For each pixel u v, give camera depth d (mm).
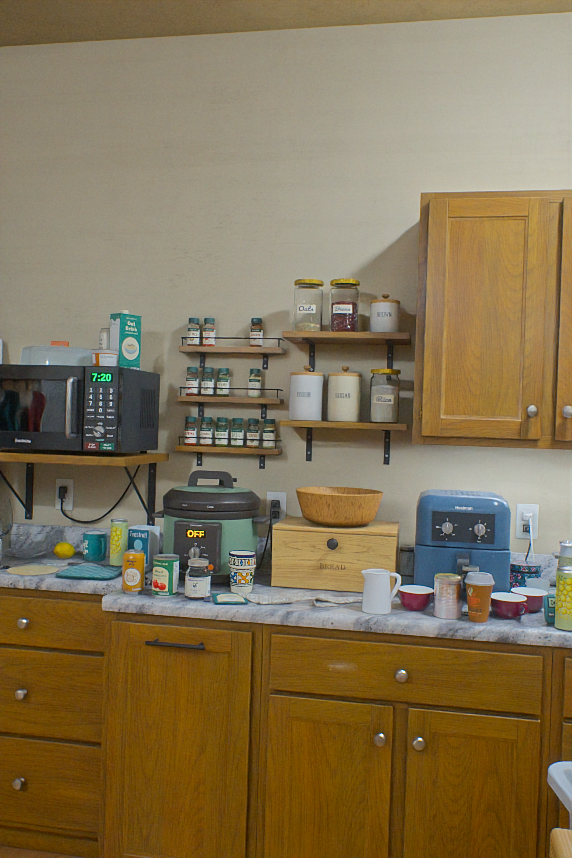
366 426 2507
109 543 2860
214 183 2803
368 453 2708
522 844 2010
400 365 2686
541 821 2021
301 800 2121
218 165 2800
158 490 2847
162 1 2595
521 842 2010
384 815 2074
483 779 2033
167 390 2839
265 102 2768
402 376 2685
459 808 2045
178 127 2826
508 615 2097
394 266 2688
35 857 2525
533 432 2292
